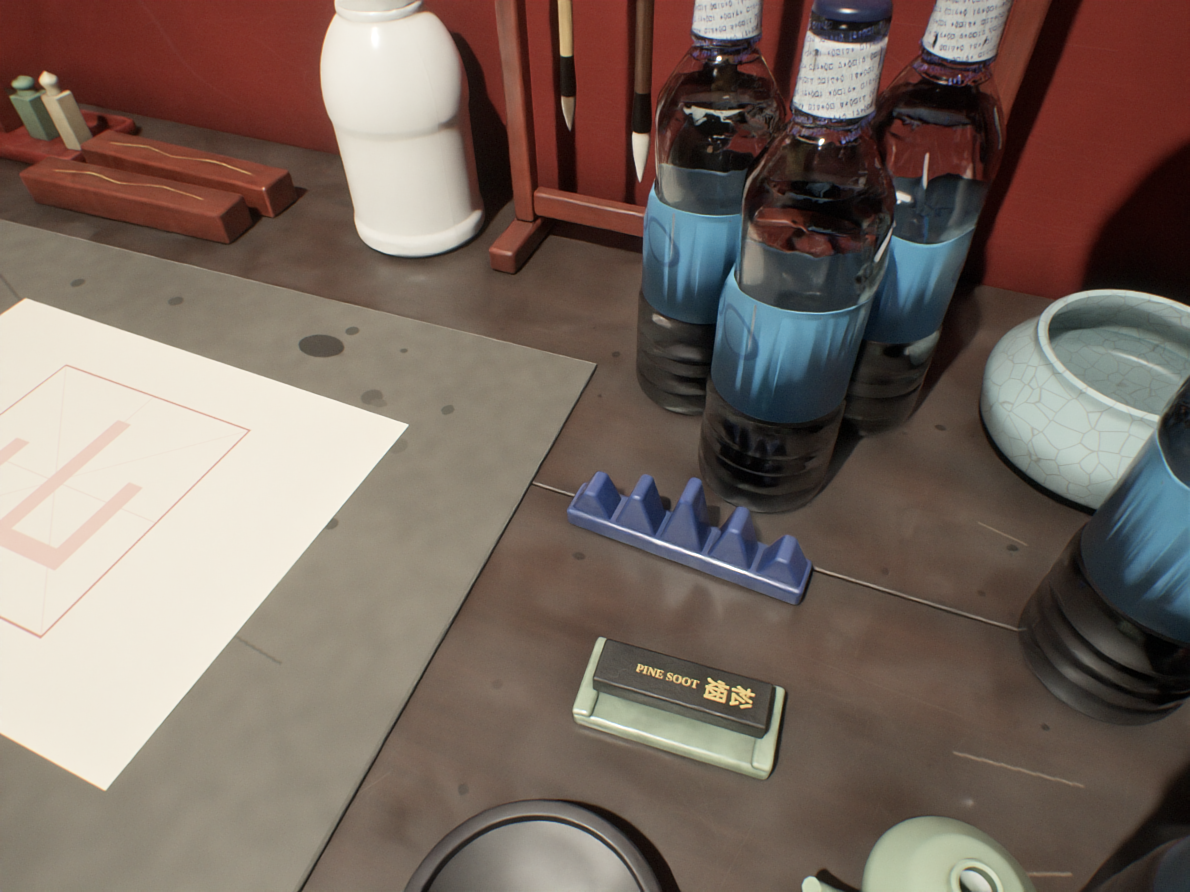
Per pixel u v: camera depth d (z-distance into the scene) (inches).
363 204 23.82
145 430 19.62
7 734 14.46
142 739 14.37
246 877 12.85
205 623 15.96
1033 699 14.86
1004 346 18.62
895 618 16.04
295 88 28.17
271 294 23.37
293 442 19.29
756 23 14.21
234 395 20.43
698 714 13.85
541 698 14.98
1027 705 14.78
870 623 15.97
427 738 14.49
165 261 24.57
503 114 25.79
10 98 28.92
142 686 15.06
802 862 13.02
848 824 13.41
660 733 14.14
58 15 29.94
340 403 20.18
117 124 30.49
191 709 14.78
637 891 12.03
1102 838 13.22
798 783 13.87
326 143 29.37
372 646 15.61
